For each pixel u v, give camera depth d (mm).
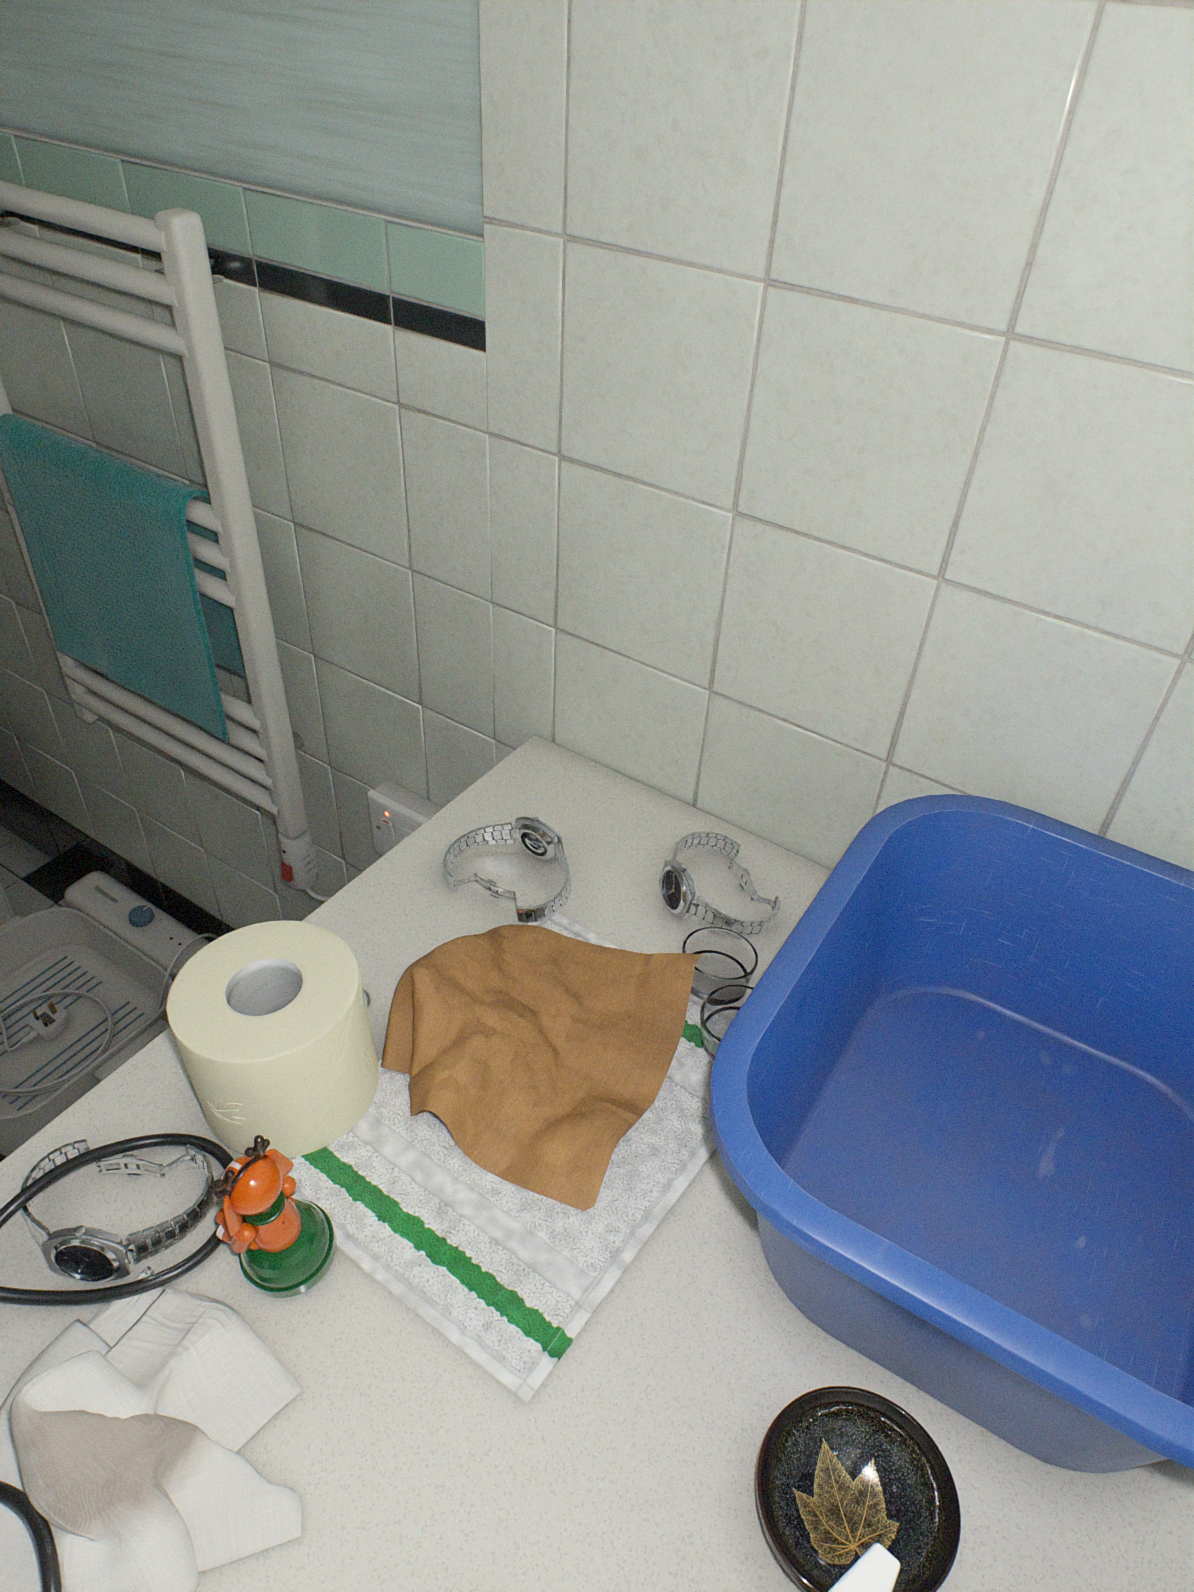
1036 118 537
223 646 1139
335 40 748
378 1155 660
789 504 729
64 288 1055
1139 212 533
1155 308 551
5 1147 1481
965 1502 534
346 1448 540
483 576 935
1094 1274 623
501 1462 539
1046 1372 439
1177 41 491
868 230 609
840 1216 487
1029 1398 503
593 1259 616
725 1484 535
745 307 674
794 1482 523
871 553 714
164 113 873
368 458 939
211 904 1657
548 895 842
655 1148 672
